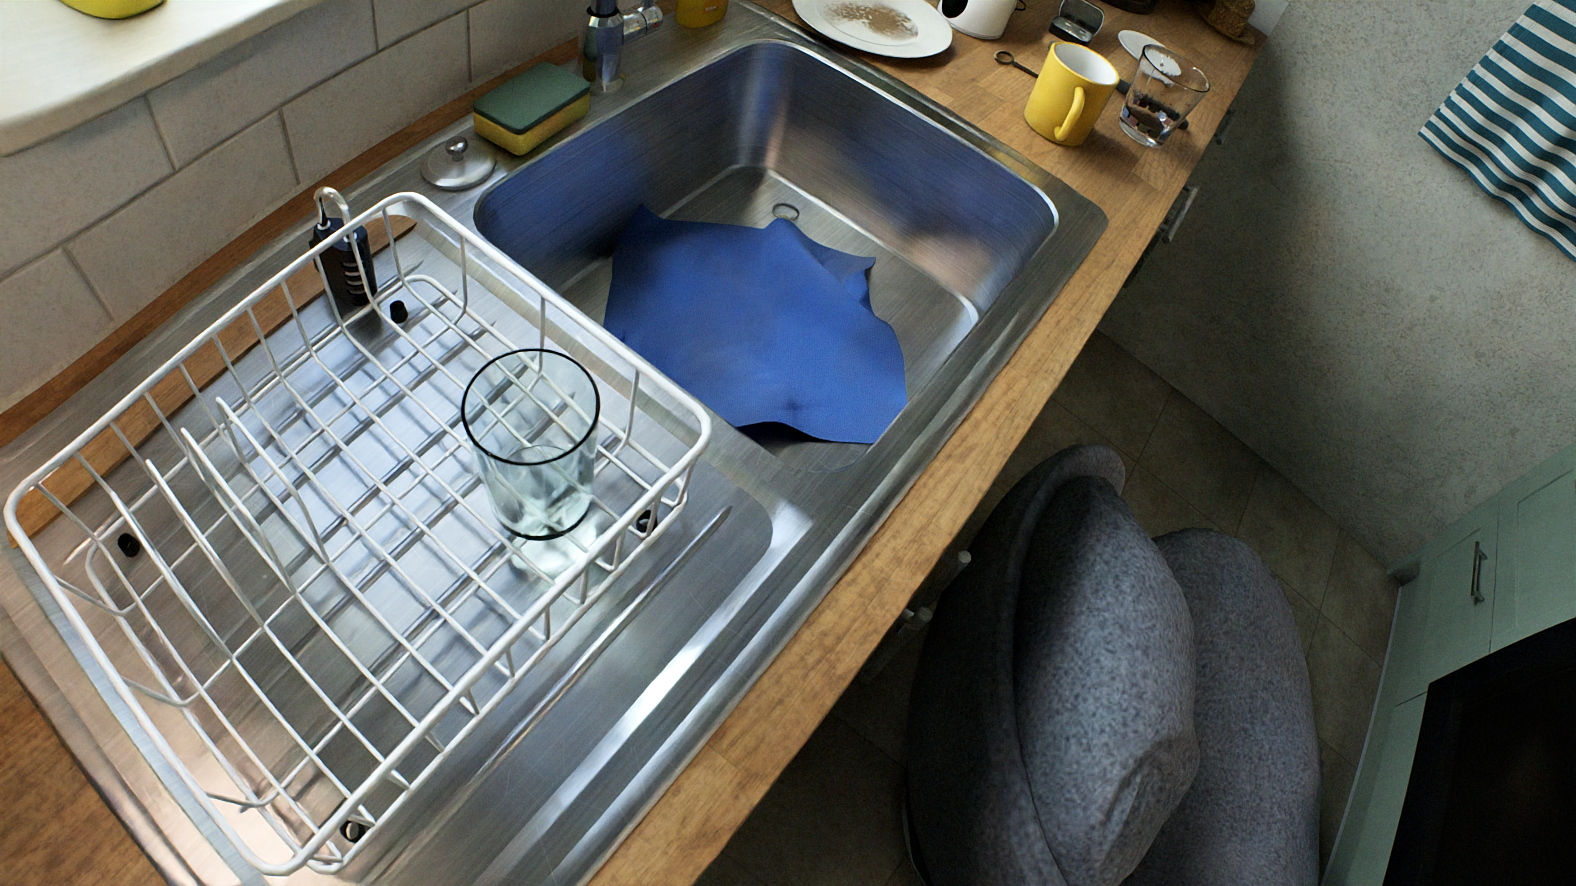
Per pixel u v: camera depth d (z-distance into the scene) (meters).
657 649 0.493
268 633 0.421
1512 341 1.310
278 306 0.551
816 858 1.281
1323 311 1.602
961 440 0.614
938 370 0.643
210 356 0.517
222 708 0.407
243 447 0.494
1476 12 1.025
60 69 0.385
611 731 0.461
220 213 0.549
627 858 0.423
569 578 0.403
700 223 0.909
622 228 0.858
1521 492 1.418
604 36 0.684
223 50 0.443
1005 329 0.680
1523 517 1.378
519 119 0.651
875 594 0.536
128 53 0.403
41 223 0.413
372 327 0.564
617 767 0.445
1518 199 1.133
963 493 0.590
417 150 0.654
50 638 0.388
